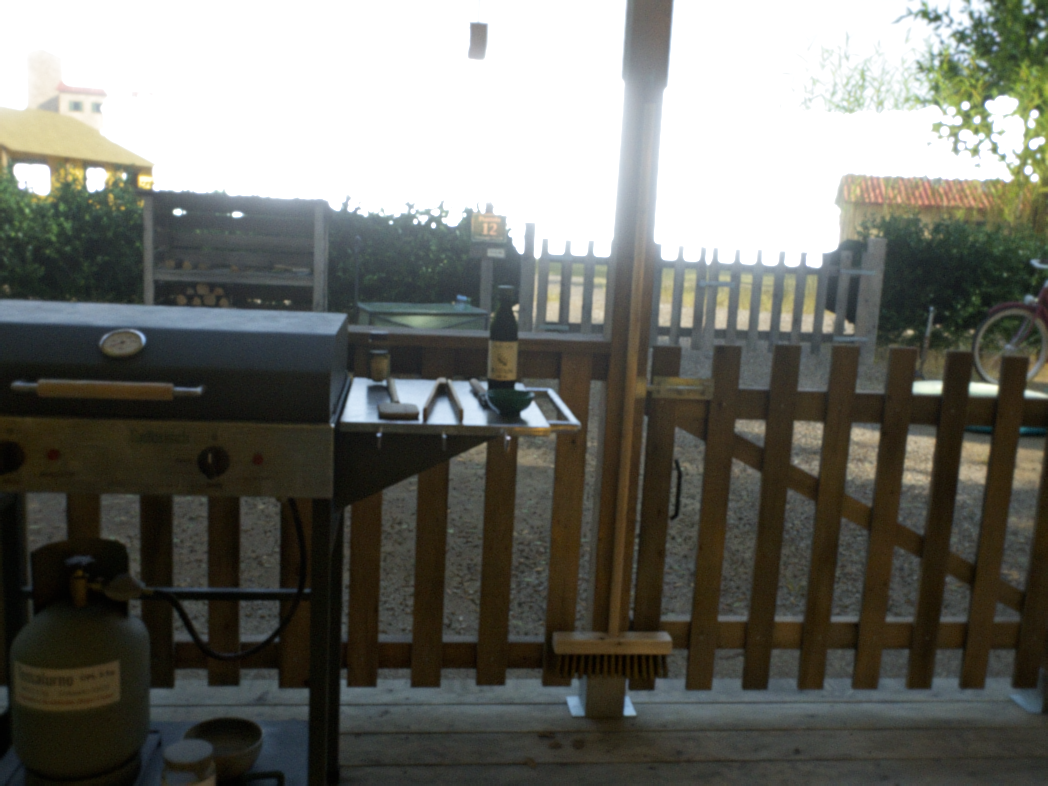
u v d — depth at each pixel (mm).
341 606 2062
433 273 9147
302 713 2412
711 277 8896
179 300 7690
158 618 2314
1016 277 9627
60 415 1545
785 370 2386
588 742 2349
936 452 2468
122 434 1538
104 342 1577
